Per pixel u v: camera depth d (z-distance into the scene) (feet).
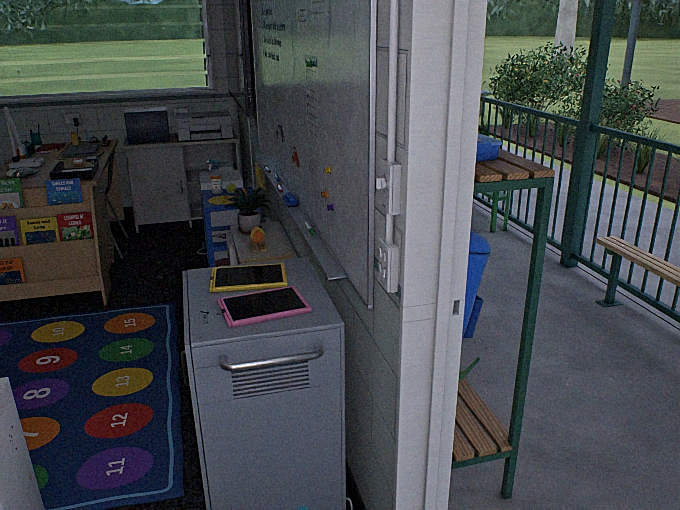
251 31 12.115
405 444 5.031
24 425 8.433
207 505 5.829
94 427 8.390
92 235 11.956
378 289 5.192
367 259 5.245
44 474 7.504
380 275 4.801
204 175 13.357
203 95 16.795
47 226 11.721
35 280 11.810
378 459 5.796
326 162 6.467
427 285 4.496
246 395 5.465
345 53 5.272
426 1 3.715
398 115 4.246
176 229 16.431
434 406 4.905
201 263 14.109
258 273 6.418
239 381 5.402
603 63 11.908
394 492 5.271
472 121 4.096
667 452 7.777
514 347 10.358
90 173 12.146
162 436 8.180
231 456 5.676
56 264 11.802
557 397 8.971
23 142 14.689
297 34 7.288
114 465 7.660
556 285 12.729
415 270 4.420
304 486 6.048
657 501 6.982
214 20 16.146
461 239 4.424
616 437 8.084
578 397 8.961
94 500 7.072
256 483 5.875
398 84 4.179
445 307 4.565
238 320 5.421
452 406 5.009
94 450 7.934
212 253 11.882
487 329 10.971
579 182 12.815
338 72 5.576
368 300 5.369
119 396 9.090
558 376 9.498
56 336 10.849
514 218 15.786
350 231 5.764
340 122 5.699
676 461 7.613
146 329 11.060
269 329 5.351
